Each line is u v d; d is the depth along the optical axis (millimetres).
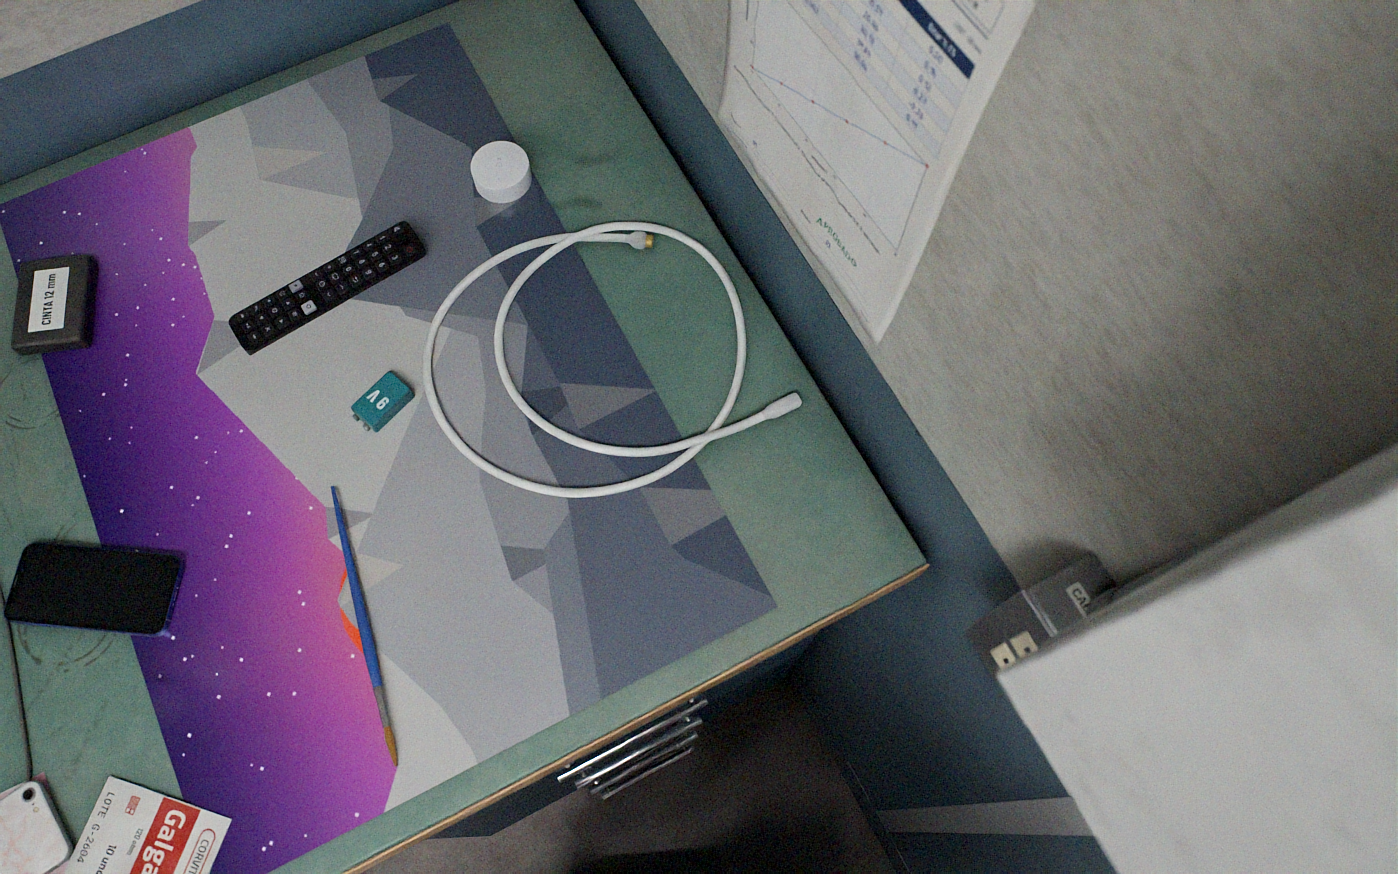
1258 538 220
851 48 528
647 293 861
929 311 610
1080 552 571
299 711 736
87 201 898
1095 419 497
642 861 1532
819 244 671
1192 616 221
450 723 733
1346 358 340
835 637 1210
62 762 725
